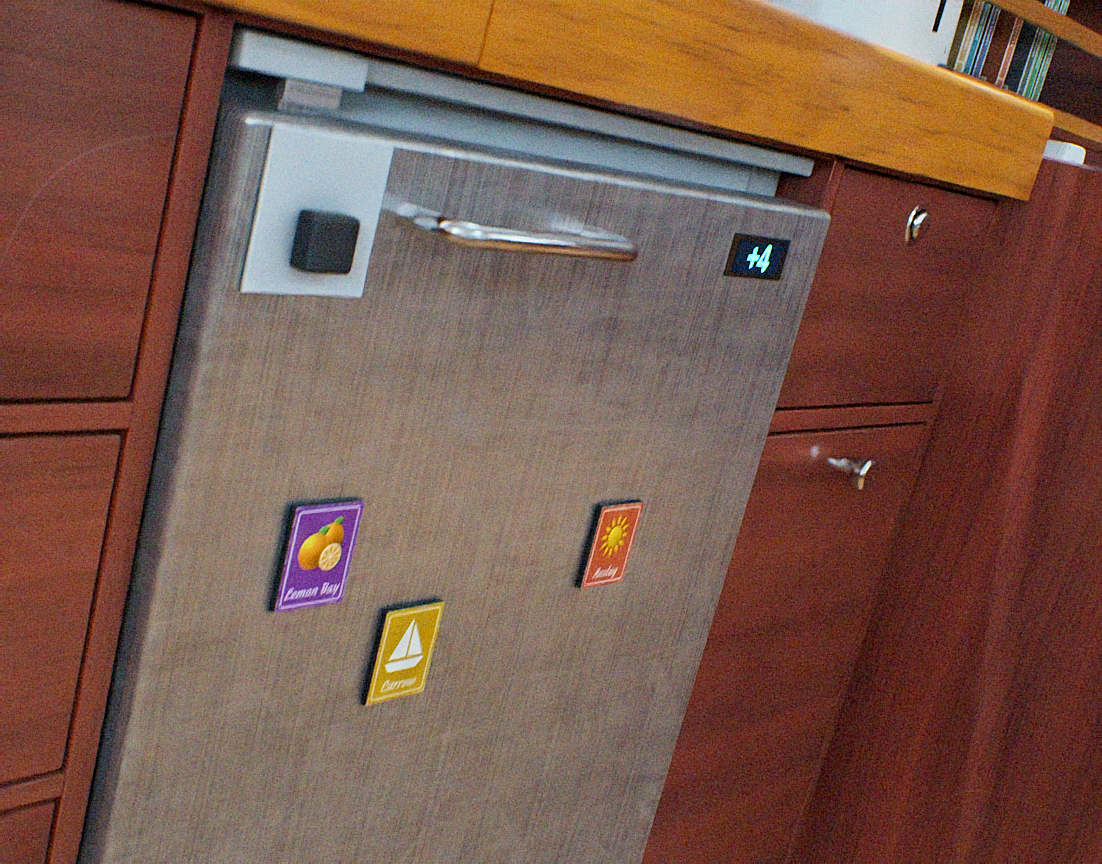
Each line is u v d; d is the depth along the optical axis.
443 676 0.831
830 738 1.358
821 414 1.112
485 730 0.884
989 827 1.286
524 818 0.955
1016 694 1.266
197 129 0.594
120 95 0.562
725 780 1.211
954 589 1.296
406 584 0.777
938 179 1.084
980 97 1.090
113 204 0.576
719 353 0.939
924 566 1.313
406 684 0.800
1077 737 1.235
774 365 1.000
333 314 0.668
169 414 0.634
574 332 0.813
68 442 0.599
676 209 0.847
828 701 1.323
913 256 1.139
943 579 1.302
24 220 0.549
